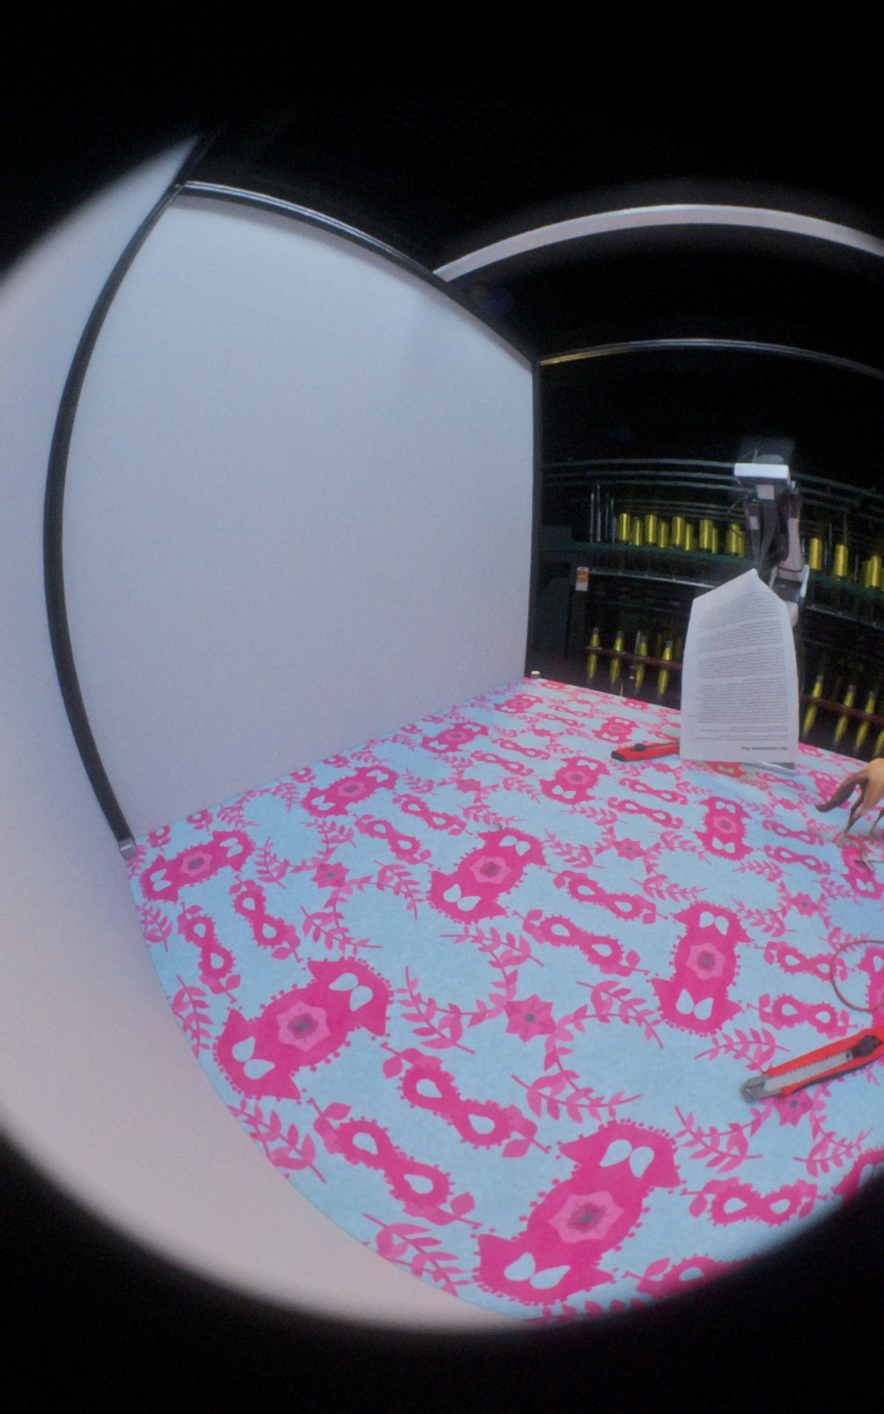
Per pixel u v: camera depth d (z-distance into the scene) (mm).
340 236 204
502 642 870
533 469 799
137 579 266
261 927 243
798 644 1509
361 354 363
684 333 4937
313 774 492
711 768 509
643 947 232
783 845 313
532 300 5358
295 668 460
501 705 782
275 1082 120
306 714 491
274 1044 147
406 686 644
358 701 564
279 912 262
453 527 636
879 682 2016
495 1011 192
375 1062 150
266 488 352
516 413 690
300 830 374
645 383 6418
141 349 147
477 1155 90
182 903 244
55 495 149
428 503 570
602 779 493
